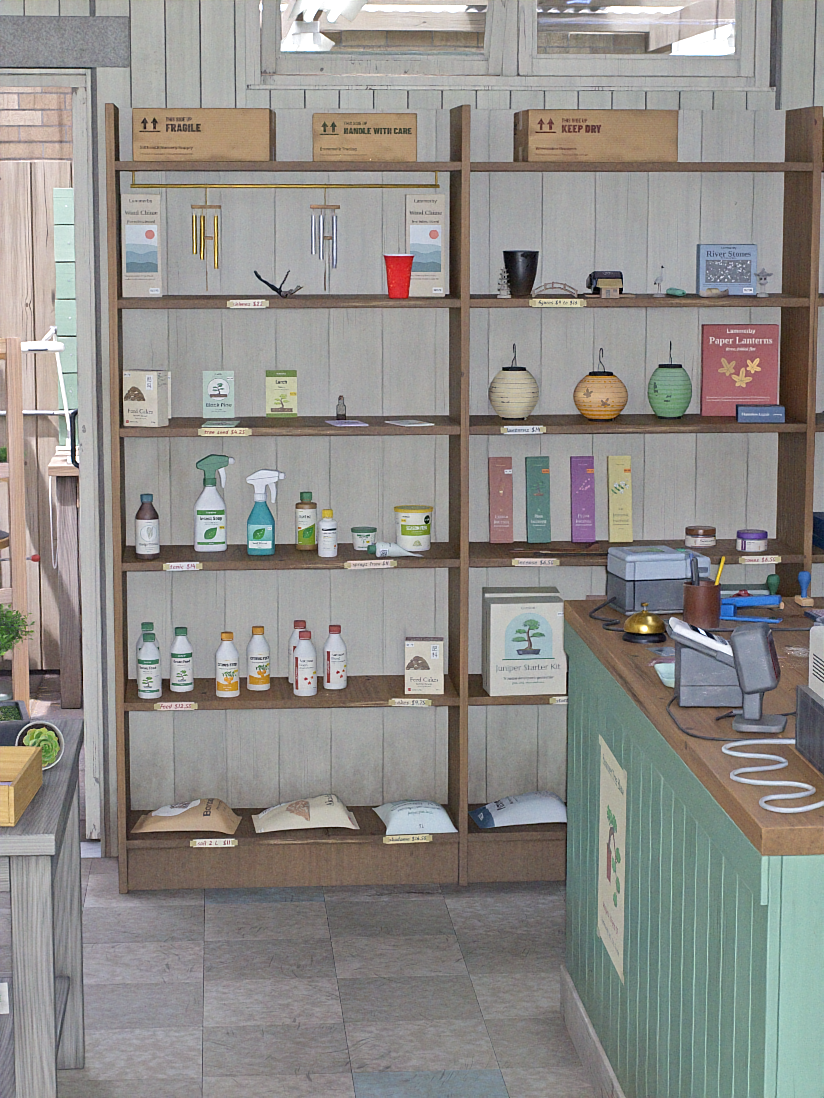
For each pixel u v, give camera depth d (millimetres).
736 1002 3534
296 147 6287
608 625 4858
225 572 6434
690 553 5035
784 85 6403
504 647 6220
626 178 6368
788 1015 3345
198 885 6261
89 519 6573
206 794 6518
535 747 6573
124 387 6102
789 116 6334
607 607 5078
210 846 6219
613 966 4643
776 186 6404
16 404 7502
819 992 3344
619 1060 4585
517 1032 5186
